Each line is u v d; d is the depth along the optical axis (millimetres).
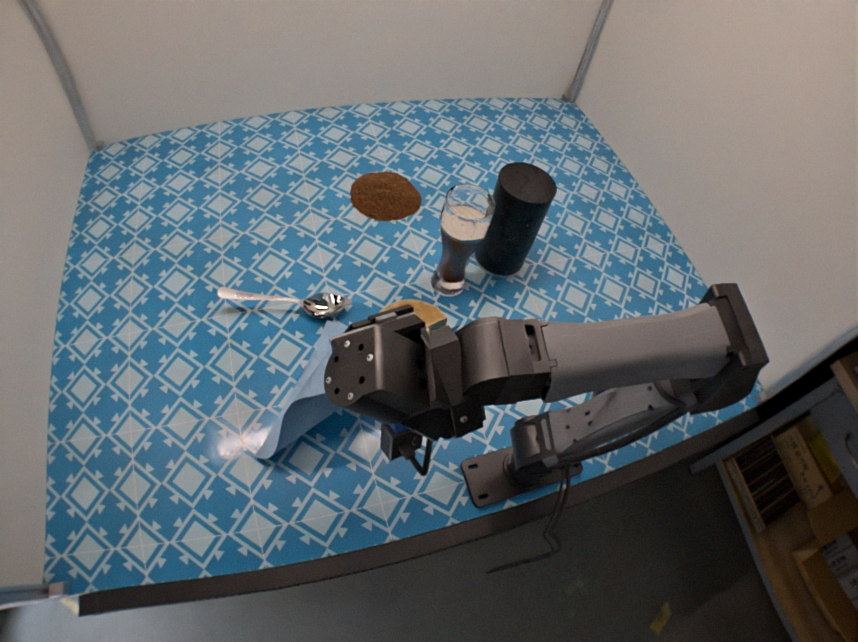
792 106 689
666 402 477
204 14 839
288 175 1006
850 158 612
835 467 1395
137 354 738
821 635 1208
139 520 597
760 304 863
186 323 784
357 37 1014
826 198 669
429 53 1106
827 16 598
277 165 1019
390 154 1083
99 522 580
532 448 607
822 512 1296
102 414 671
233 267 860
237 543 611
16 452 533
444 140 1139
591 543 1518
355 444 720
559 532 1530
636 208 1113
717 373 412
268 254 886
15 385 565
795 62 659
